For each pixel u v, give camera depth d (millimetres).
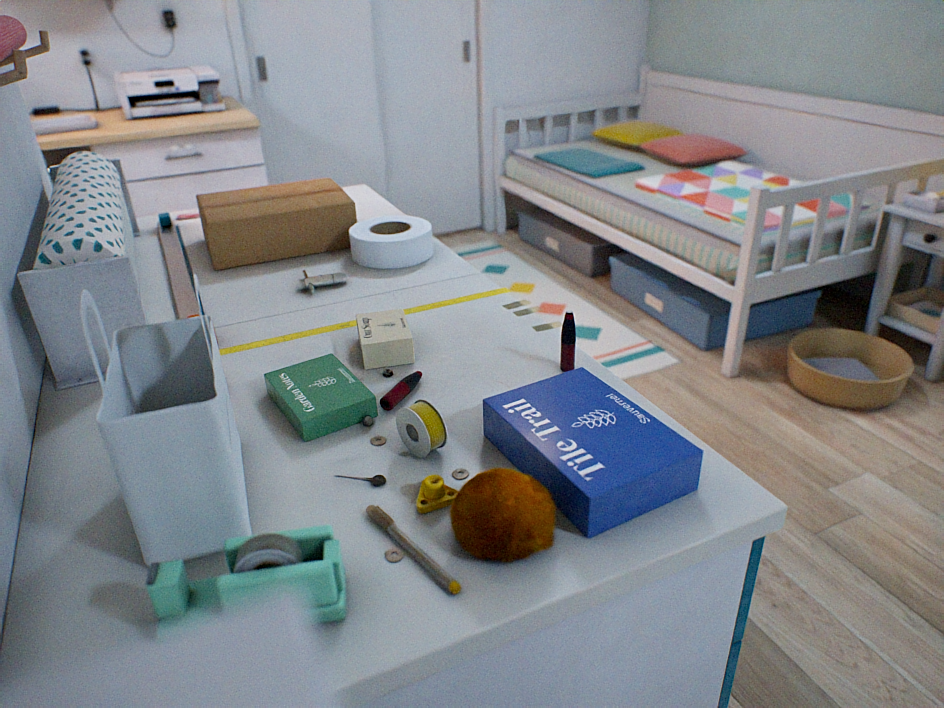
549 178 3603
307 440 816
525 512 628
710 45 3698
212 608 577
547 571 629
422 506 699
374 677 543
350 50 3480
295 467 775
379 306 1145
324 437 824
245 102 3351
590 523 653
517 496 631
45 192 1417
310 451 800
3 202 1011
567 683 669
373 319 1009
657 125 3843
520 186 3812
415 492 731
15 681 548
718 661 778
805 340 2671
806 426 2353
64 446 825
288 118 3493
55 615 604
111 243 965
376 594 612
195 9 3116
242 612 131
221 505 641
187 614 572
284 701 115
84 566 654
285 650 124
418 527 684
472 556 648
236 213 1308
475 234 4186
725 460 761
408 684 564
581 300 3284
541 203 3644
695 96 3825
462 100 3871
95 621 597
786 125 3331
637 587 643
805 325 2985
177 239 1444
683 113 3939
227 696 116
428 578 626
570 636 638
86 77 3054
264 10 3249
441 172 3999
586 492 646
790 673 1541
